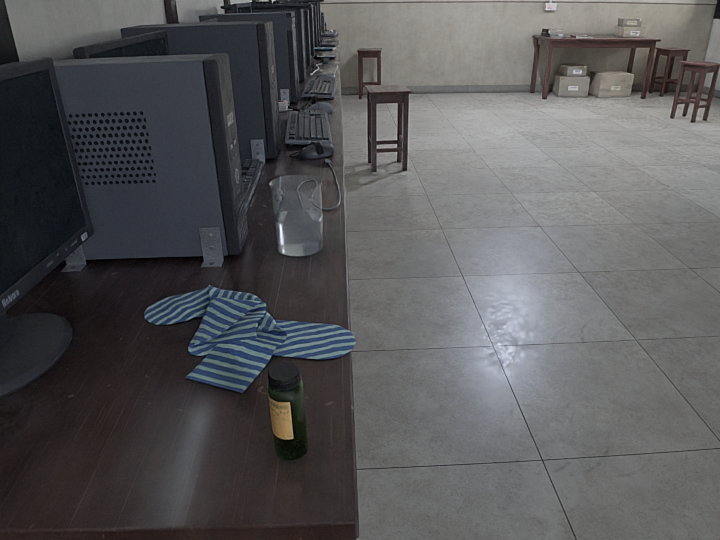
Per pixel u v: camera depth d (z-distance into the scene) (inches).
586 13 281.00
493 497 59.72
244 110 55.52
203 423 22.80
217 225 35.65
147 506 19.02
